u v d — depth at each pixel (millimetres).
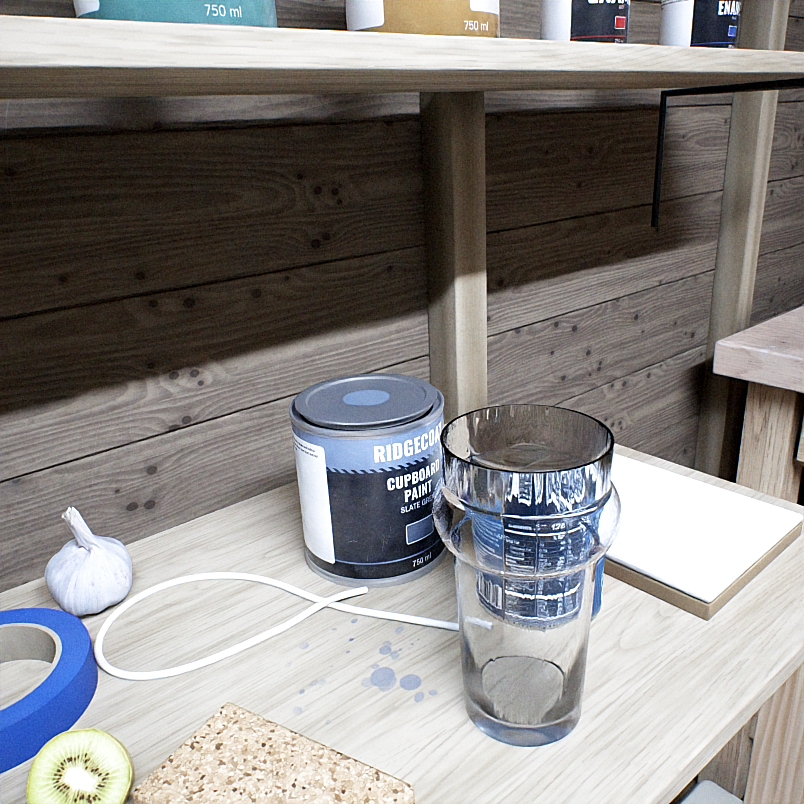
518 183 812
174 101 552
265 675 423
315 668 426
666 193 1003
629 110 908
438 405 503
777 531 507
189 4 356
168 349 598
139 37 300
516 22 752
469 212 714
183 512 644
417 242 740
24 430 542
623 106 897
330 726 384
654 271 1032
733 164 1074
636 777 345
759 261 1230
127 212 550
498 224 808
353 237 688
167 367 601
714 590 448
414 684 409
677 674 407
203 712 398
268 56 337
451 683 409
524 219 833
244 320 636
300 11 599
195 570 529
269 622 468
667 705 386
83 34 287
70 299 540
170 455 623
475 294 748
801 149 1227
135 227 557
